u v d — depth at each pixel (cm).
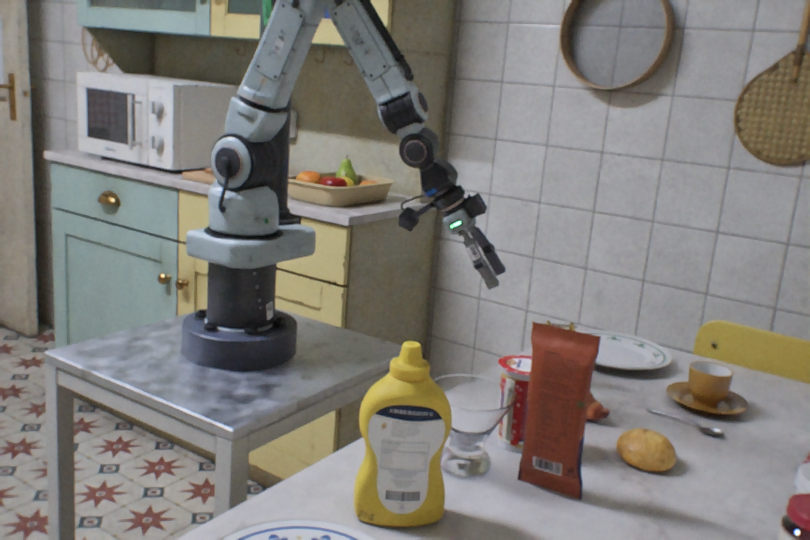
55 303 276.1
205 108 242.5
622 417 115.9
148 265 245.9
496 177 219.7
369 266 208.9
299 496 88.4
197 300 235.5
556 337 89.5
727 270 189.1
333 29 205.2
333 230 200.9
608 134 200.2
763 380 135.5
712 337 153.0
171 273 239.1
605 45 197.5
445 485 93.1
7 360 314.1
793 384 134.8
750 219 184.6
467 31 218.2
